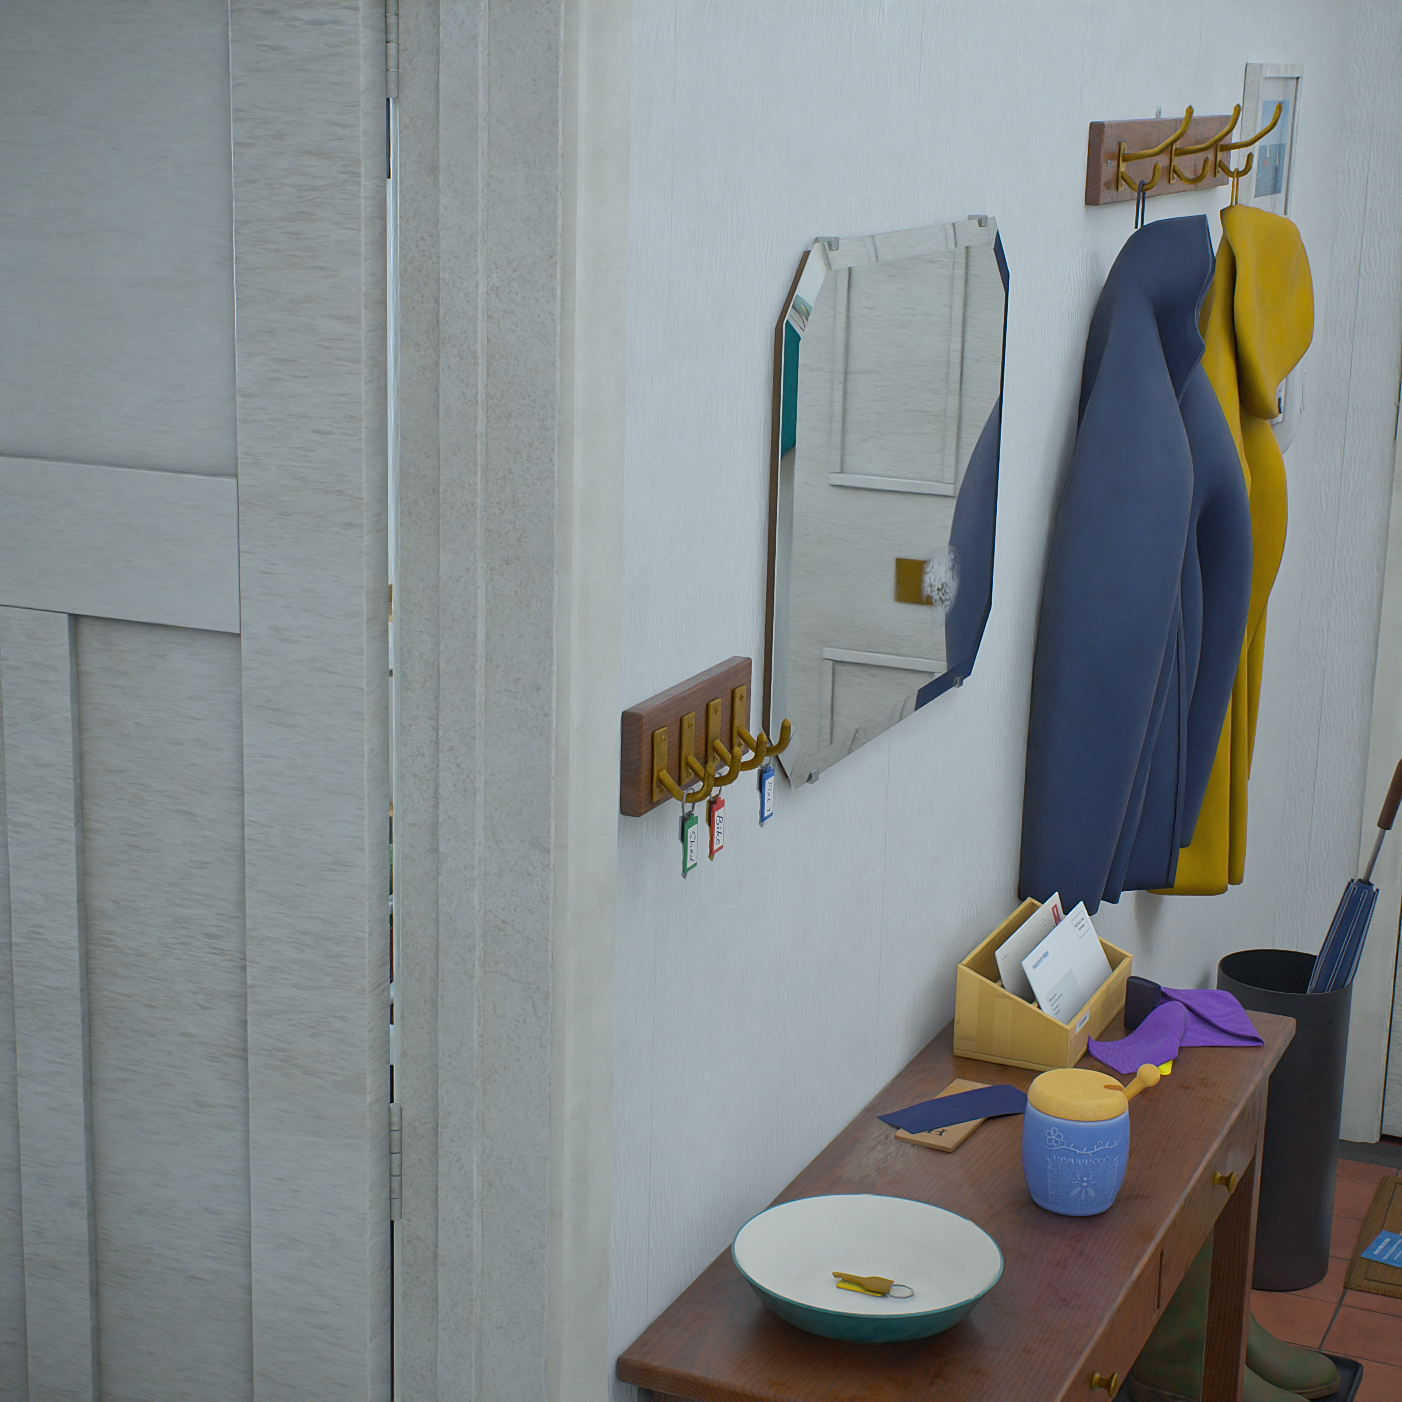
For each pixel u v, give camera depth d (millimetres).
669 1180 2088
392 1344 2688
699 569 1994
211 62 1749
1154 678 2849
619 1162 1990
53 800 1918
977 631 2630
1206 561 3078
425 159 1738
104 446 1847
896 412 2322
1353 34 4144
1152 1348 3568
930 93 2350
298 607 1803
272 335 1764
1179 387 2924
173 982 1926
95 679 1893
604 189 1728
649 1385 2013
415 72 1727
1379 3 4118
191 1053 1934
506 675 1797
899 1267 2166
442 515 1777
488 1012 1862
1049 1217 2285
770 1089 2279
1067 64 2735
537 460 1752
